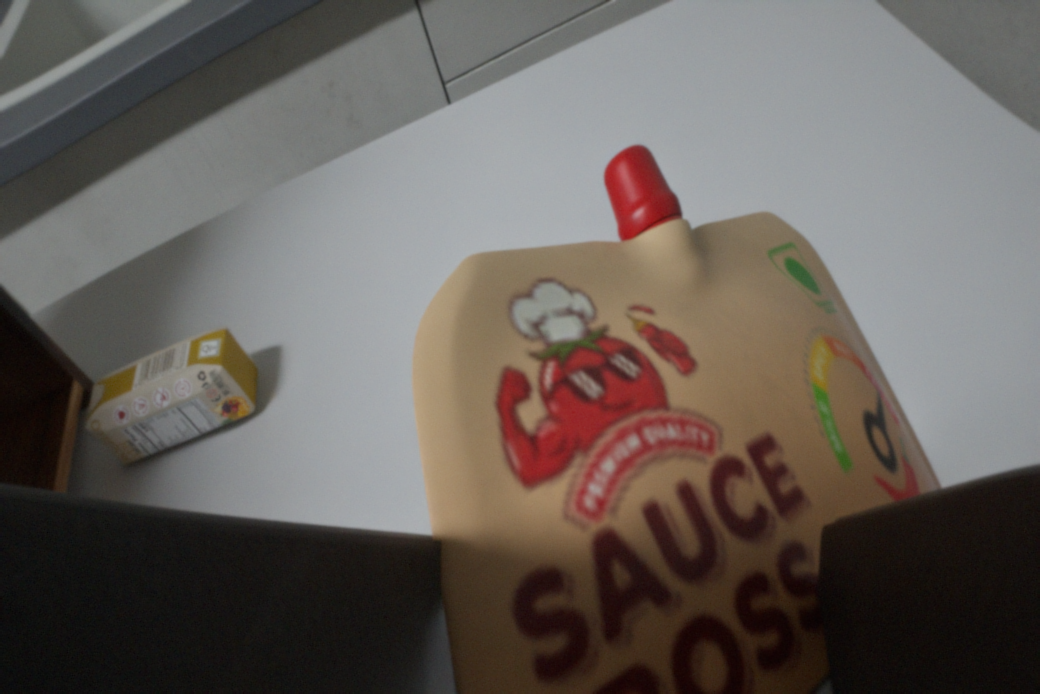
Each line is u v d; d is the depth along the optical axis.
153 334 0.498
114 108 0.642
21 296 0.767
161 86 0.644
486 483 0.059
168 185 0.745
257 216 0.541
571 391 0.066
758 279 0.095
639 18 0.536
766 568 0.065
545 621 0.057
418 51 0.737
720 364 0.075
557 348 0.068
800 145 0.412
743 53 0.476
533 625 0.056
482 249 0.445
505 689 0.053
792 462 0.073
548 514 0.060
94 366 0.499
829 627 0.062
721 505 0.065
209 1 0.653
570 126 0.487
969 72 0.742
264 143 0.749
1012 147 0.365
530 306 0.070
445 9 0.717
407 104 0.771
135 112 0.683
